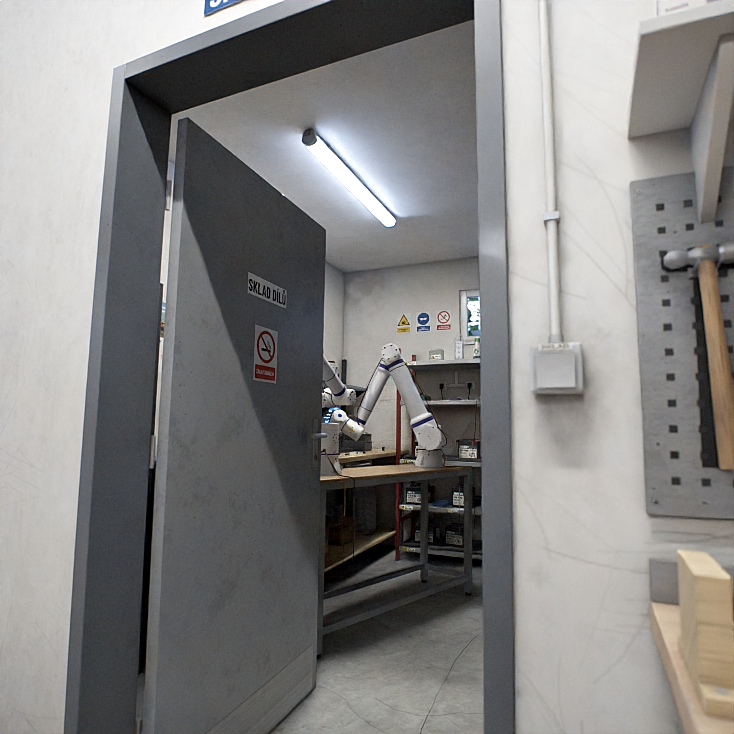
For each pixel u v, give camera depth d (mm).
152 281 1398
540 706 769
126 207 1324
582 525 774
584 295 810
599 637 747
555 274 813
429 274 4812
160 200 1434
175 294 1420
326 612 2982
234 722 1592
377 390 3443
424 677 2217
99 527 1218
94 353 1251
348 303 5136
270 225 1891
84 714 1158
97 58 1404
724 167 735
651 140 794
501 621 795
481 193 887
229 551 1604
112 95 1338
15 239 1466
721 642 436
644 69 650
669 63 637
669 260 722
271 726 1786
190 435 1455
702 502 701
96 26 1424
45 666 1220
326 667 2299
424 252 4540
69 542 1231
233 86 1355
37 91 1509
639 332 759
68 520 1241
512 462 827
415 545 4132
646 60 633
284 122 2599
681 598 520
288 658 1913
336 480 2544
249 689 1675
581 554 770
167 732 1328
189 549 1435
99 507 1220
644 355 752
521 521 811
